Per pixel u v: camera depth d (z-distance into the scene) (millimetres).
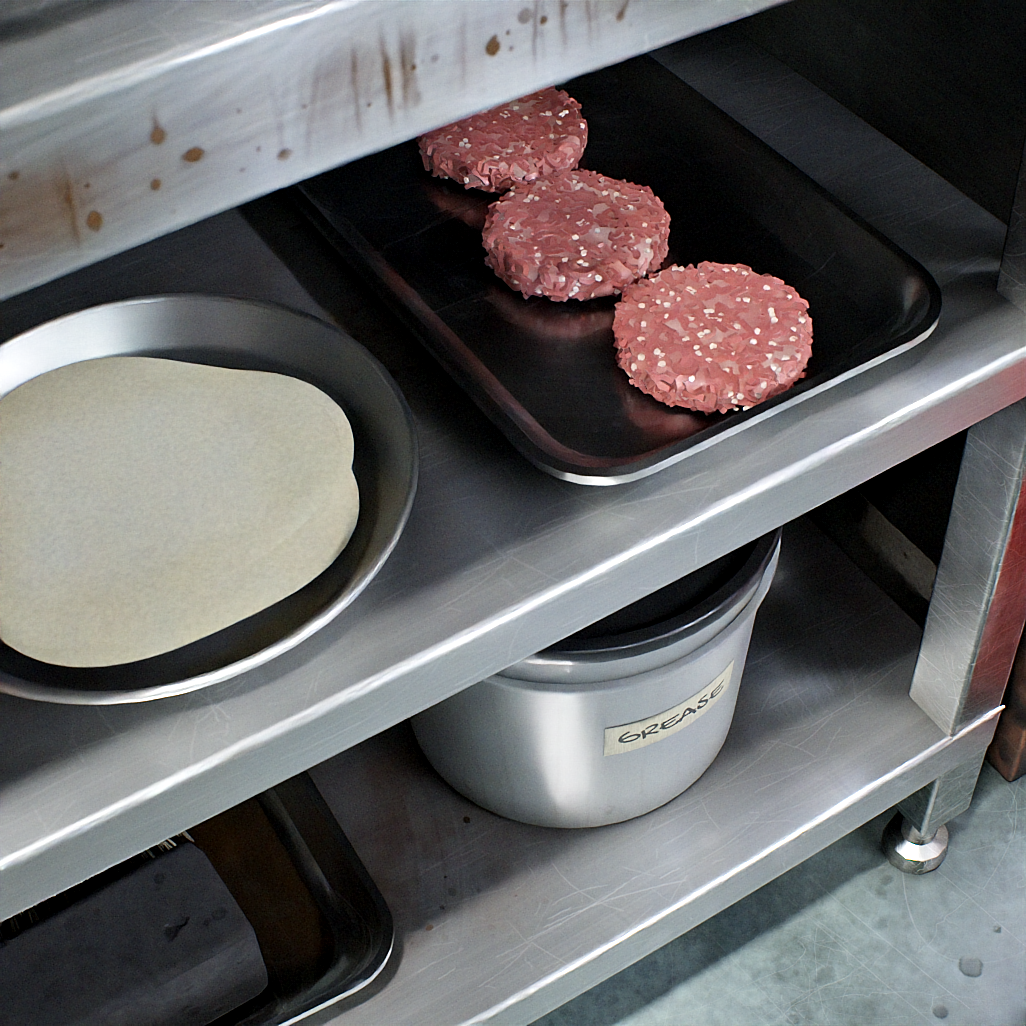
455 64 385
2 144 334
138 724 562
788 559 973
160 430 639
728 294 675
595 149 775
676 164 765
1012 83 788
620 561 606
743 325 661
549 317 694
